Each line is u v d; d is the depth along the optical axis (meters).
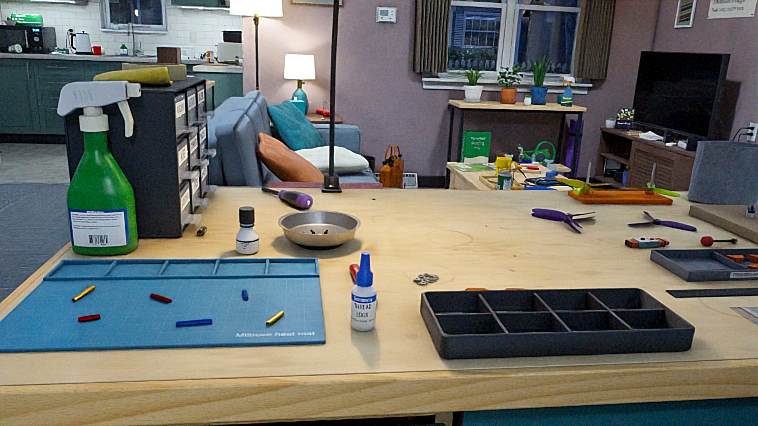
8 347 0.530
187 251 0.797
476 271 0.770
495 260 0.813
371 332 0.595
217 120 2.649
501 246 0.872
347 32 4.494
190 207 0.930
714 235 0.971
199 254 0.788
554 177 3.220
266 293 0.667
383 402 0.520
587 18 4.599
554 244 0.891
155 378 0.499
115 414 0.489
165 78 0.825
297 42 4.466
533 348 0.555
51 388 0.479
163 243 0.824
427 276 0.738
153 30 6.491
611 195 1.172
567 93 4.479
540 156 3.984
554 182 3.097
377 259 0.798
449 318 0.591
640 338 0.568
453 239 0.894
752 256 0.843
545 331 0.604
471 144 4.564
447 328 0.594
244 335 0.570
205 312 0.614
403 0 4.482
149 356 0.533
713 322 0.650
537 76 4.528
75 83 0.714
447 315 0.590
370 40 4.533
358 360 0.542
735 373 0.564
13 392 0.472
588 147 5.024
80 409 0.483
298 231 0.860
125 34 6.384
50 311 0.601
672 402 0.585
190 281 0.690
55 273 0.701
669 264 0.799
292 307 0.634
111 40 6.383
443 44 4.513
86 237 0.754
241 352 0.547
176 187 0.823
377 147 4.780
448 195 1.158
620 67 4.860
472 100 4.429
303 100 4.394
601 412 0.576
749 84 3.805
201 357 0.535
